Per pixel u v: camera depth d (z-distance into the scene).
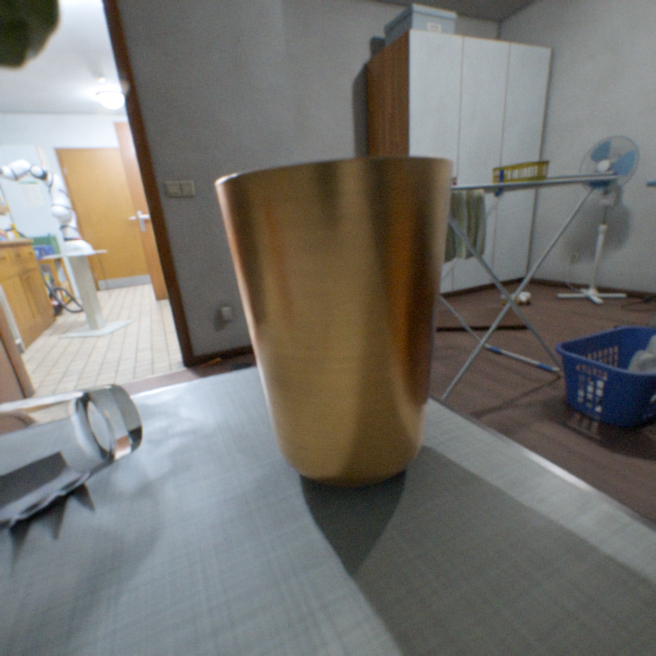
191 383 0.247
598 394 1.438
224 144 2.022
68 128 5.015
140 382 2.107
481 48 2.800
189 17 1.803
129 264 5.754
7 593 0.110
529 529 0.117
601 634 0.087
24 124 4.820
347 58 2.981
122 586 0.109
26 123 4.826
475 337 2.127
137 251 5.750
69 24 2.898
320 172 0.088
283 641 0.092
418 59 2.617
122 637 0.096
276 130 2.113
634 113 2.687
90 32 3.038
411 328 0.111
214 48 1.880
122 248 5.654
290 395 0.120
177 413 0.209
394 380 0.114
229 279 2.240
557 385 1.676
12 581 0.114
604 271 3.088
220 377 0.253
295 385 0.117
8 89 4.027
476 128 2.983
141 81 1.795
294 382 0.117
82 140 5.113
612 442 1.264
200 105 1.925
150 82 1.811
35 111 4.785
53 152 5.020
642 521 0.117
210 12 1.832
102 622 0.100
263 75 2.007
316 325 0.105
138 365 2.378
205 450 0.172
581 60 2.919
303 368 0.112
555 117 3.183
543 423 1.403
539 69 3.078
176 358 2.448
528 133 3.221
